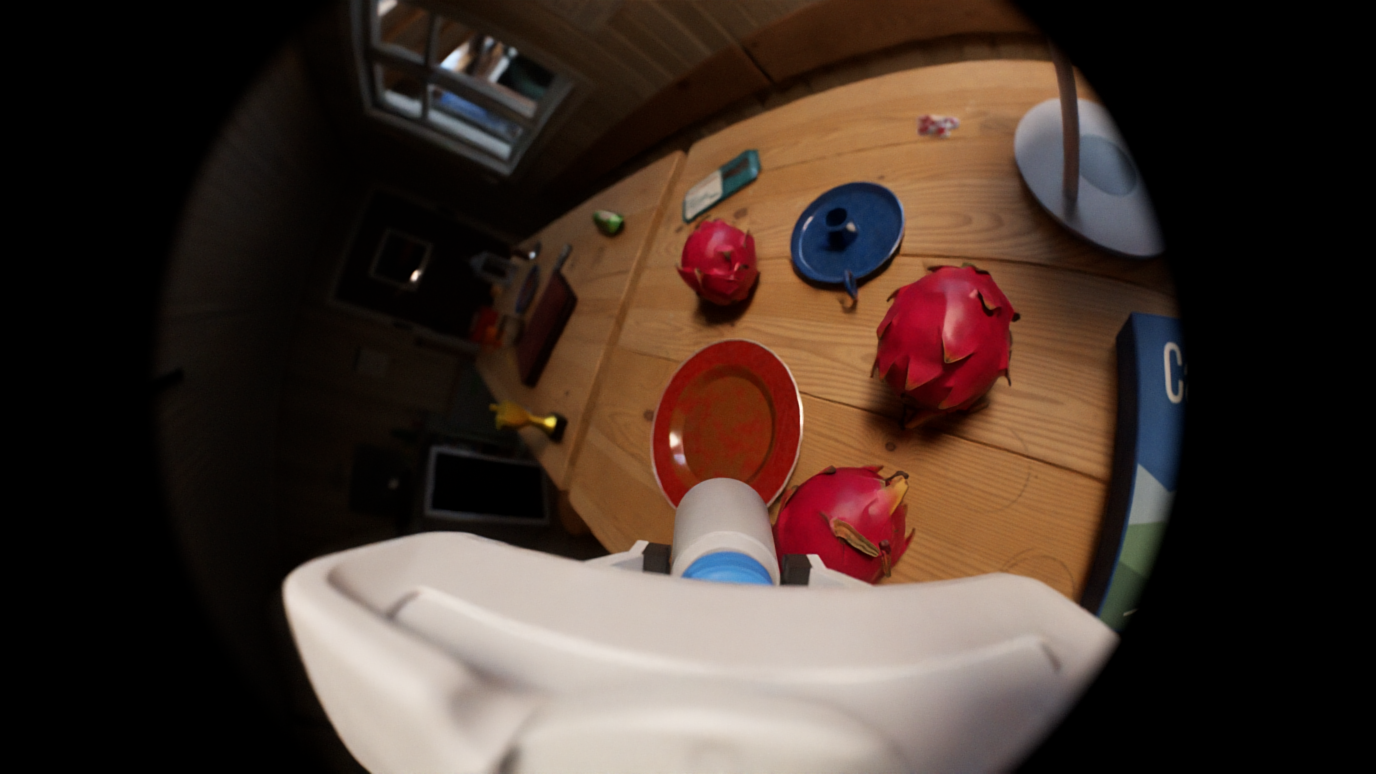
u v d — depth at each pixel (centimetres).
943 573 18.2
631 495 46.7
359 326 226.5
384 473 259.8
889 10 35.1
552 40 71.4
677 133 107.1
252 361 135.9
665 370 48.0
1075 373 13.8
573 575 8.3
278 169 94.1
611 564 11.0
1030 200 16.9
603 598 7.3
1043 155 14.4
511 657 5.0
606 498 51.0
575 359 72.5
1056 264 15.4
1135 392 8.1
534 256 129.4
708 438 38.3
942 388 16.5
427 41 73.8
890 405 24.8
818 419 29.4
